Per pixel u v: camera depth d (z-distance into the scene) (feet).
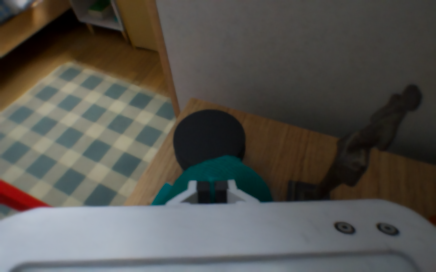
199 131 0.738
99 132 4.679
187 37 1.324
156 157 1.125
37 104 5.135
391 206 0.391
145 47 6.004
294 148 1.141
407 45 0.949
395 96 0.491
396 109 0.469
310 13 0.990
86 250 0.302
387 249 0.300
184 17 1.230
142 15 5.250
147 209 0.389
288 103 1.433
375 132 0.524
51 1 5.580
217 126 0.748
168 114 4.909
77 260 0.287
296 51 1.148
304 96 1.346
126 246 0.308
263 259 0.296
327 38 1.045
